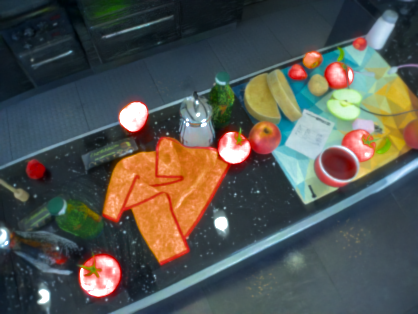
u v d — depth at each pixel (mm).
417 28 822
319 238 1444
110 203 560
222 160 611
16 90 1663
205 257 524
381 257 1395
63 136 1710
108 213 553
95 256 479
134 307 904
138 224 542
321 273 1368
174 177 578
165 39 1841
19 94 1776
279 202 572
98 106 1810
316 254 1409
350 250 1416
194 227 549
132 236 541
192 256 525
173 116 665
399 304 1290
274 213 562
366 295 1313
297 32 2123
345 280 1350
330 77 661
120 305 487
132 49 1796
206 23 1883
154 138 638
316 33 2123
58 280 503
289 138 638
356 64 742
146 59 1992
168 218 541
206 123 526
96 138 638
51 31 1459
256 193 580
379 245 1423
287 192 582
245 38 2090
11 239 336
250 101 651
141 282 505
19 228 545
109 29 1605
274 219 557
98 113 1786
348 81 652
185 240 534
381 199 1536
